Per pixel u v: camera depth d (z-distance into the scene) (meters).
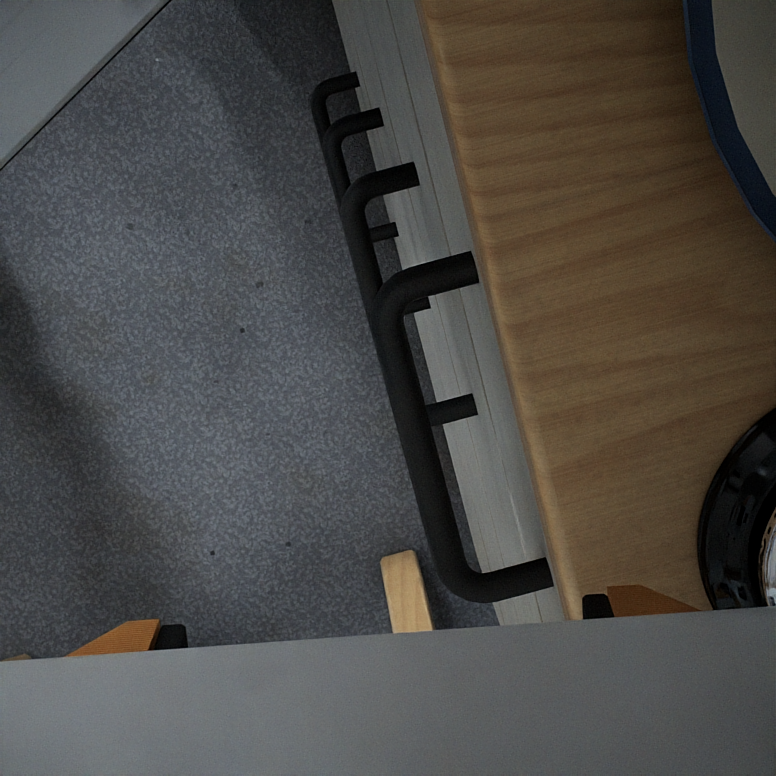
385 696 0.063
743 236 0.385
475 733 0.060
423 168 0.620
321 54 1.268
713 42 0.353
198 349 1.332
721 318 0.391
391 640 0.068
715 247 0.386
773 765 0.056
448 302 0.702
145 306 1.317
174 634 0.118
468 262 0.489
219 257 1.310
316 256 1.316
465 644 0.067
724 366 0.395
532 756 0.058
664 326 0.391
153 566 1.386
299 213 1.304
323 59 1.269
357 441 1.366
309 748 0.060
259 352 1.336
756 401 0.398
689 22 0.349
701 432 0.400
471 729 0.060
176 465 1.360
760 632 0.066
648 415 0.397
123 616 1.398
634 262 0.385
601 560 0.408
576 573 0.408
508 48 0.368
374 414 1.360
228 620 1.406
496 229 0.380
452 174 0.483
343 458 1.370
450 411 0.704
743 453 0.396
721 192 0.382
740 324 0.392
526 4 0.365
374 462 1.373
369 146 1.292
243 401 1.348
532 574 0.522
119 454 1.354
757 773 0.056
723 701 0.061
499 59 0.368
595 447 0.399
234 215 1.301
